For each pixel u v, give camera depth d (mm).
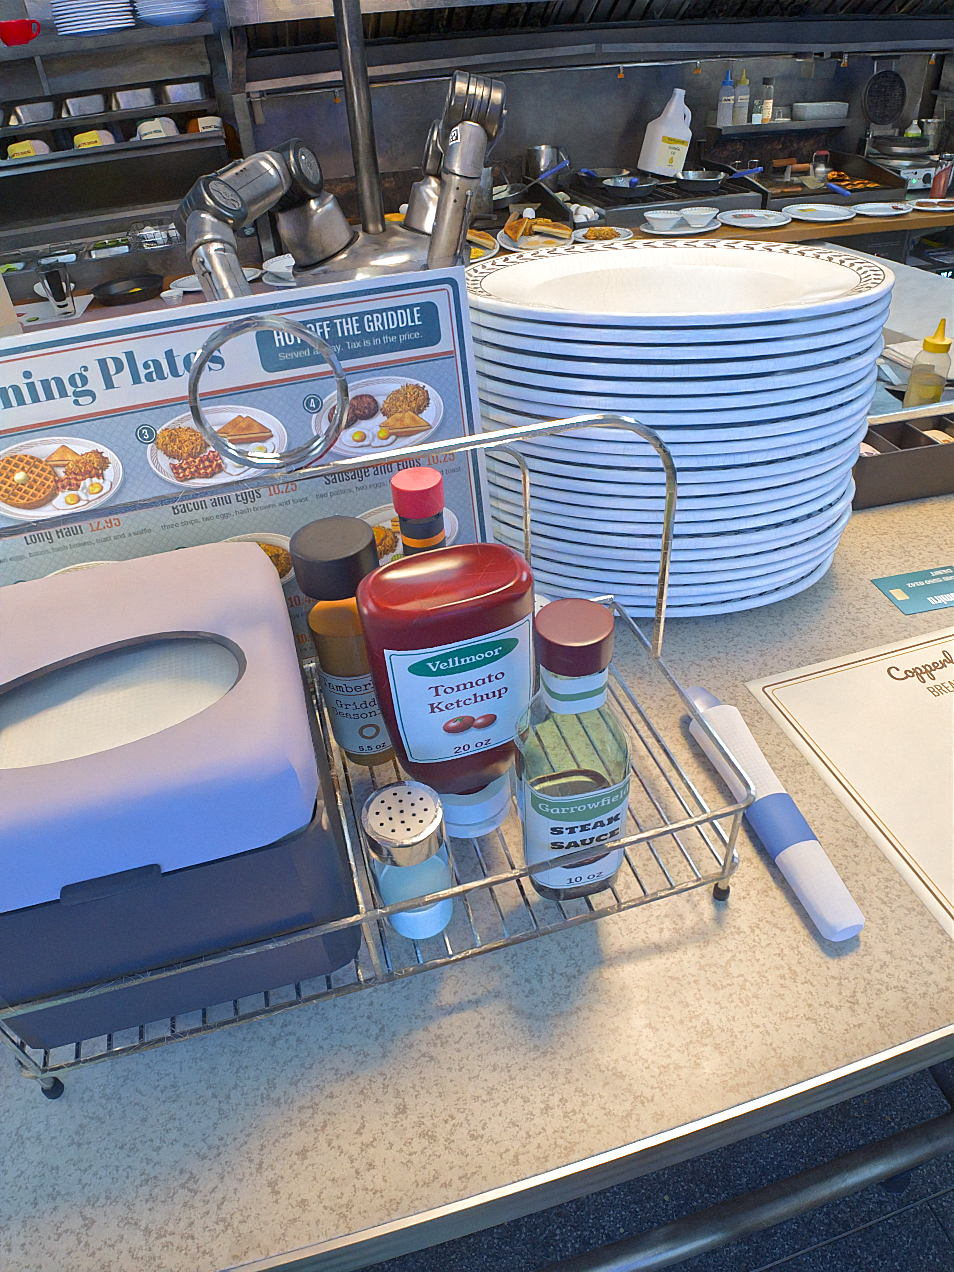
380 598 374
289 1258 339
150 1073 406
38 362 421
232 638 365
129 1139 381
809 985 423
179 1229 349
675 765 508
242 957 371
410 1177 363
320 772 381
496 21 2392
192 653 392
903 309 2268
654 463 573
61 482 452
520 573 381
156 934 344
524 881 487
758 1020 410
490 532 540
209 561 418
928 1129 997
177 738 316
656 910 466
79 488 456
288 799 324
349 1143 376
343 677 464
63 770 305
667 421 551
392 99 2837
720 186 2929
